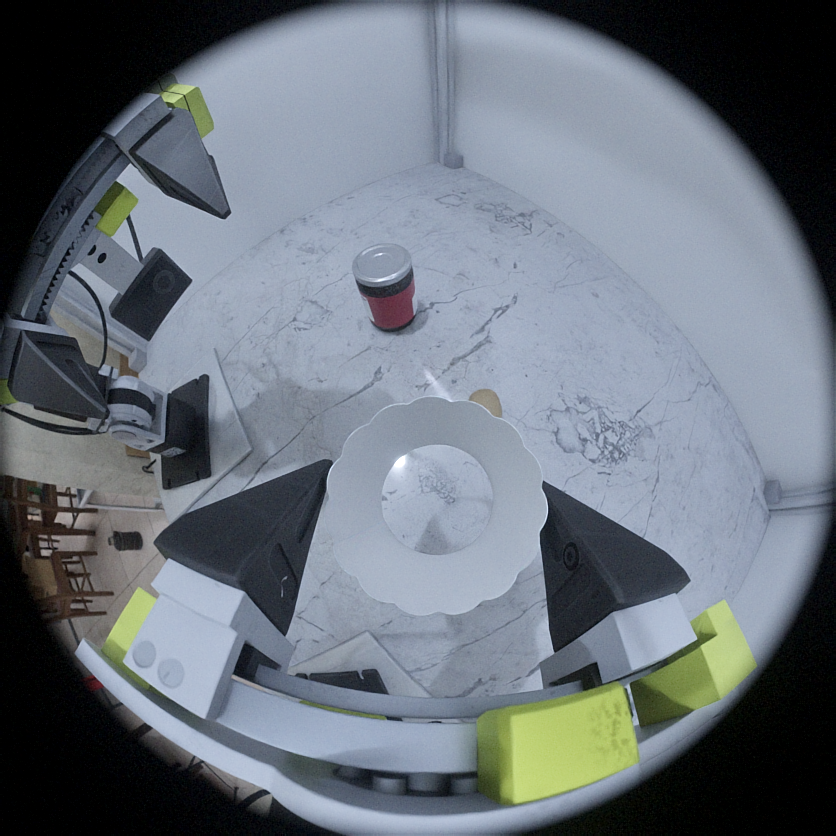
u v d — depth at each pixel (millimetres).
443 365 367
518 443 87
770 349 191
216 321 429
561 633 53
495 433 96
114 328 331
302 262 449
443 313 391
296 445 349
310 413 360
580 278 403
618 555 50
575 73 153
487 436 102
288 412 363
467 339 376
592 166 295
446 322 386
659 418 326
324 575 300
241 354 399
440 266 420
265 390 375
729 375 299
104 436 552
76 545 1036
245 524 52
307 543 72
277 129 285
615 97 150
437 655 263
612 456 318
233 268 472
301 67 185
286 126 289
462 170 529
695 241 233
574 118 236
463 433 113
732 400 311
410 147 477
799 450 170
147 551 1045
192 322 438
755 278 166
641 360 353
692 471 297
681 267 289
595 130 230
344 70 226
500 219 455
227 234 416
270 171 359
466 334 379
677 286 320
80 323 245
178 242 344
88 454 451
